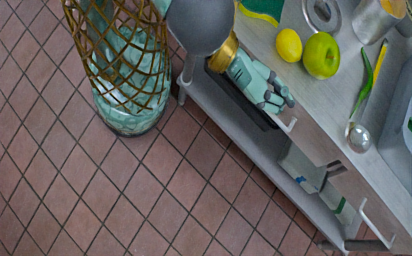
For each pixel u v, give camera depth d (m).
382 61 0.838
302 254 1.584
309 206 1.356
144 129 1.480
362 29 0.799
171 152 1.567
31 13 1.563
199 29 0.296
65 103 1.513
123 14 1.658
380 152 0.763
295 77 0.769
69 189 1.440
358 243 1.231
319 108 0.765
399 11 0.739
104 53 1.172
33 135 1.450
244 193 1.593
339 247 1.345
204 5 0.290
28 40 1.533
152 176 1.528
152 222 1.486
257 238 1.560
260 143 1.369
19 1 1.562
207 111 1.362
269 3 0.766
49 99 1.500
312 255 1.592
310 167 1.307
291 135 0.922
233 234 1.544
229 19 0.308
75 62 1.561
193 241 1.504
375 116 0.796
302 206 1.350
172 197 1.527
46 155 1.448
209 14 0.292
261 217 1.587
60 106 1.505
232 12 0.311
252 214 1.579
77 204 1.435
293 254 1.576
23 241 1.340
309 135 0.849
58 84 1.523
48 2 1.594
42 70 1.519
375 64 0.830
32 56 1.522
